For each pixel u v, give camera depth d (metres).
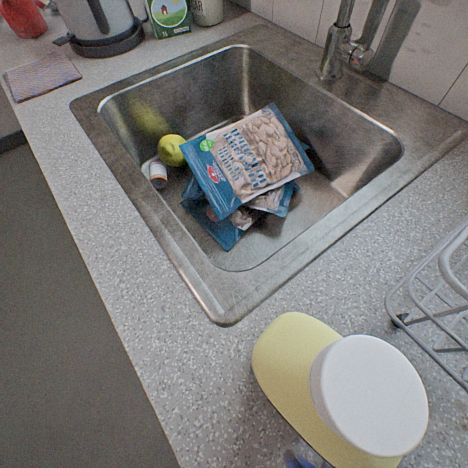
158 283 0.304
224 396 0.244
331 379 0.084
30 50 0.612
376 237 0.323
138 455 0.928
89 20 0.528
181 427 0.233
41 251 1.372
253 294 0.289
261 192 0.491
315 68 0.519
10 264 1.340
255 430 0.230
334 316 0.277
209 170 0.484
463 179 0.364
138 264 0.317
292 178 0.508
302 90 0.519
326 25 0.526
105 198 0.373
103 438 0.956
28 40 0.639
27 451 0.946
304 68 0.521
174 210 0.566
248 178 0.474
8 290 1.267
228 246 0.511
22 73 0.545
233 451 0.223
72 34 0.556
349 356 0.088
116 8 0.538
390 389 0.082
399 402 0.081
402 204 0.347
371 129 0.442
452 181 0.363
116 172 0.393
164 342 0.271
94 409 1.003
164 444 0.940
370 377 0.084
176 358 0.262
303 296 0.289
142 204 0.359
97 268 0.317
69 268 1.315
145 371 0.257
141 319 0.283
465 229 0.186
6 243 1.406
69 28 0.552
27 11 0.605
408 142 0.403
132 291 0.300
